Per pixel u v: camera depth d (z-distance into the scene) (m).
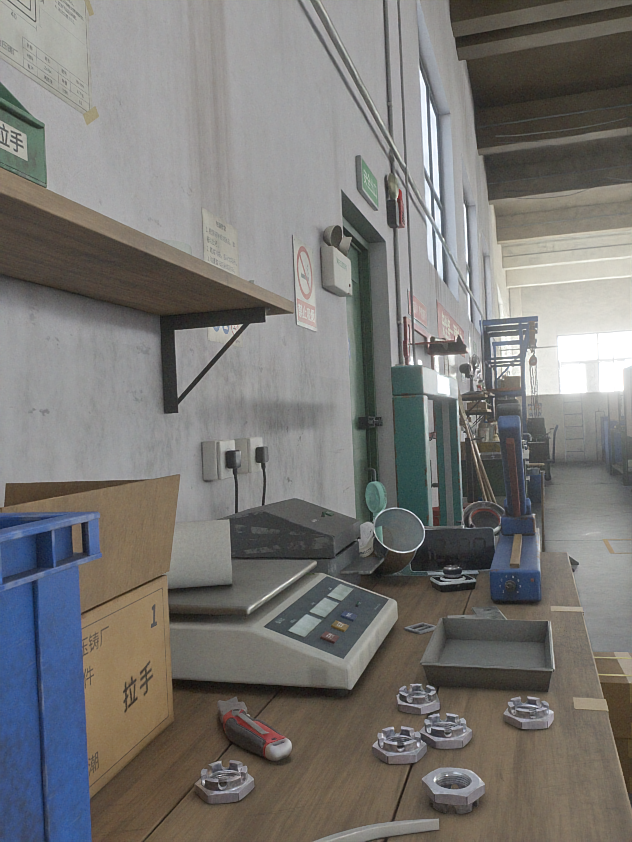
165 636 0.809
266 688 0.911
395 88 4.374
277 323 2.142
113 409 1.285
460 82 9.310
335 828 0.591
